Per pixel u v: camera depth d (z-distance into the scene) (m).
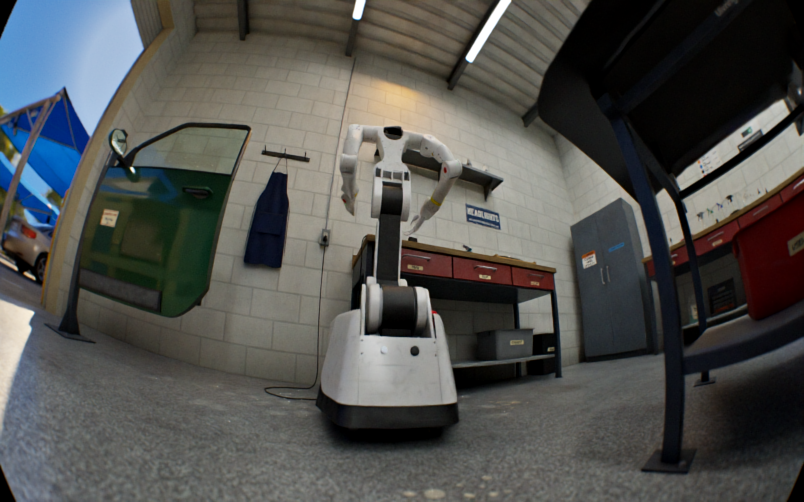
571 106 0.544
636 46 0.341
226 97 2.134
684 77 0.349
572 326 2.930
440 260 1.732
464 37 2.711
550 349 2.319
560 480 0.357
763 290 0.155
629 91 0.405
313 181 2.238
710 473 0.114
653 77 0.331
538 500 0.313
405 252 1.657
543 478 0.385
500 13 2.165
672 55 0.266
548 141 3.975
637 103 0.402
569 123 0.608
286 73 2.470
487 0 2.244
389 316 0.836
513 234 2.933
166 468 0.256
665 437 0.251
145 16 1.242
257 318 1.768
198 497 0.232
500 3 2.075
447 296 2.205
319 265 2.058
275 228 1.953
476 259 1.840
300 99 2.434
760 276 0.167
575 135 0.654
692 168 1.651
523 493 0.349
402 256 1.628
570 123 0.608
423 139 1.500
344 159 1.270
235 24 2.282
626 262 2.303
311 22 2.531
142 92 1.554
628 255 2.283
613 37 0.347
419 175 2.669
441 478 0.463
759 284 0.169
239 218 1.910
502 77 3.217
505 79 3.239
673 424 0.244
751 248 0.198
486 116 3.442
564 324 2.878
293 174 2.188
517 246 2.904
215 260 1.749
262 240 1.903
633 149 0.410
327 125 2.456
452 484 0.431
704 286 1.486
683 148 0.592
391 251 1.266
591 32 0.360
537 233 3.115
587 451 0.441
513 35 2.596
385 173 1.372
